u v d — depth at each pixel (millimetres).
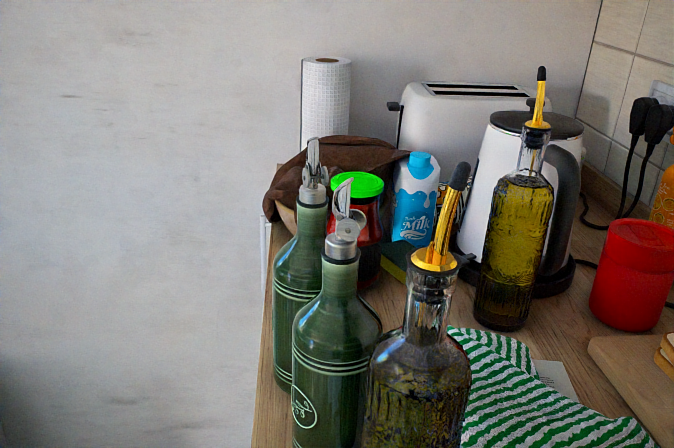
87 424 1457
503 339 595
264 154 1168
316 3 1047
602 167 1070
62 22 1032
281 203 821
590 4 1079
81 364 1372
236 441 1517
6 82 1072
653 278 646
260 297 1321
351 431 454
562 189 637
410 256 325
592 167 1087
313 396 440
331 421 446
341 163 932
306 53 1085
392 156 842
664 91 876
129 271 1268
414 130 969
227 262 1274
